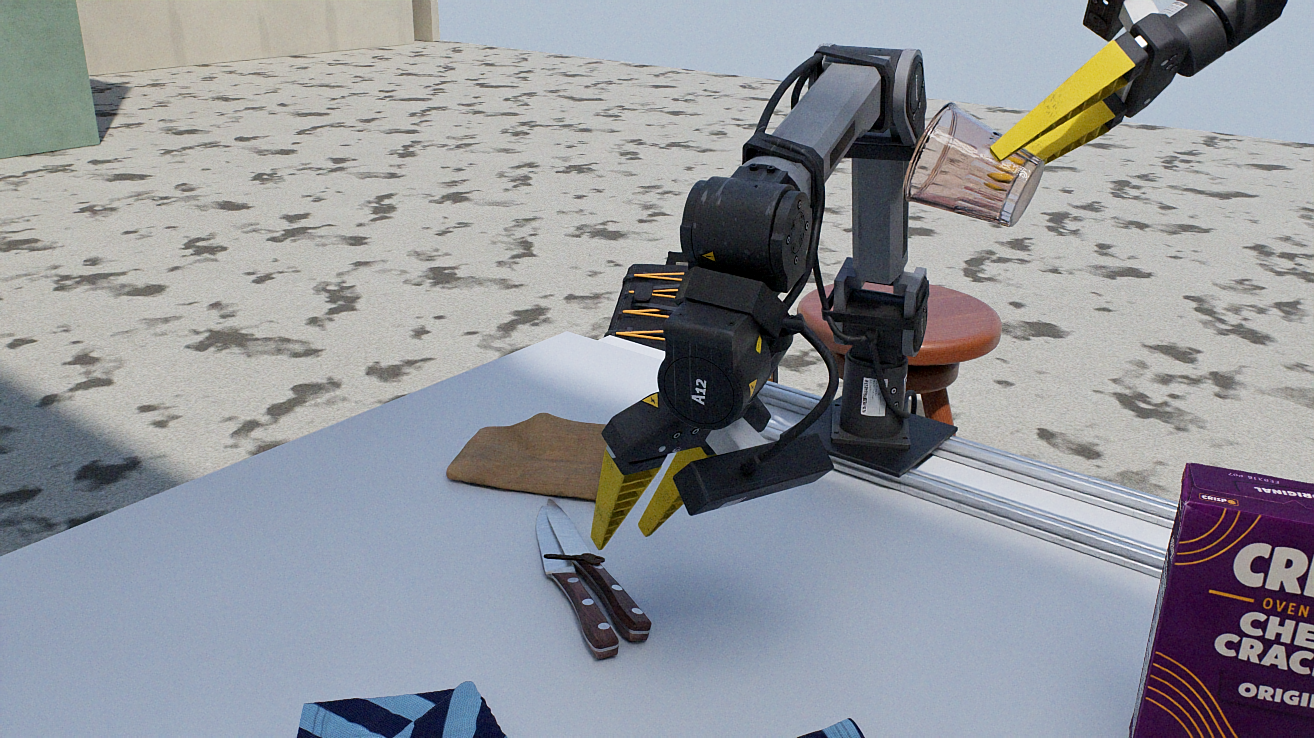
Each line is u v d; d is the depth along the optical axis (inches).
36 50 245.77
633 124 296.19
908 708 32.02
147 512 41.66
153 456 115.26
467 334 149.36
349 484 43.89
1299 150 276.16
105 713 31.33
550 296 164.43
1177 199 226.47
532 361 56.04
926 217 210.20
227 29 396.07
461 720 30.53
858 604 36.79
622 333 100.56
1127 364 142.78
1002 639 35.13
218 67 386.60
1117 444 121.13
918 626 35.70
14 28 241.26
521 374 54.46
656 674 33.28
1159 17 33.68
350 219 202.93
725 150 265.96
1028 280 174.94
